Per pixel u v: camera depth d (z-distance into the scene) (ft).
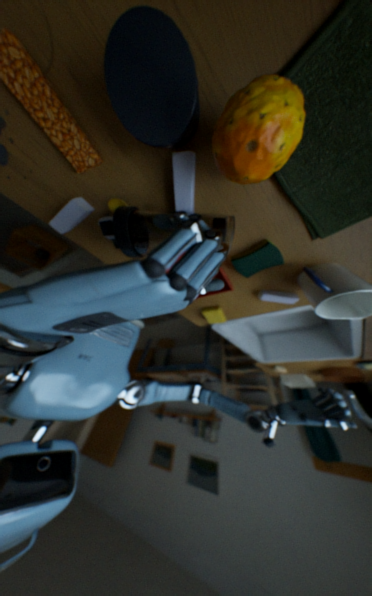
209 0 0.444
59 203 0.949
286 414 1.569
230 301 1.570
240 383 6.770
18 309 0.309
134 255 0.860
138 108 0.473
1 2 0.475
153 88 0.441
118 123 0.655
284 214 0.874
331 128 0.592
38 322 0.329
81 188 0.870
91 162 0.738
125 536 4.707
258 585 3.471
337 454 3.987
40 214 1.019
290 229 0.937
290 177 0.715
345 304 1.098
